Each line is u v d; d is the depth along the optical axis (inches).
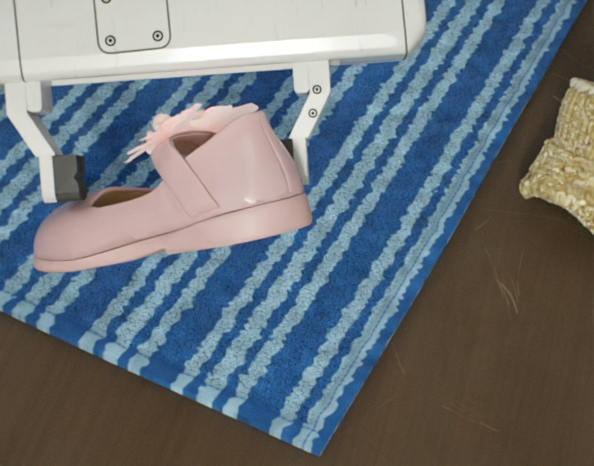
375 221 26.45
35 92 21.56
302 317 24.81
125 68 21.26
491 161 27.71
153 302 24.83
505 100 28.93
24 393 23.58
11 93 21.57
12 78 21.33
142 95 28.38
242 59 21.21
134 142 27.47
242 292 25.11
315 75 21.45
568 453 23.42
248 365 24.04
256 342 24.38
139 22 21.19
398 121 28.32
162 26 21.18
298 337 24.50
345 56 21.23
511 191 27.42
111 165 27.02
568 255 26.39
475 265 26.08
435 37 30.14
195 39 21.17
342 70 29.25
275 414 23.40
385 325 24.80
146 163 27.11
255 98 28.52
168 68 21.28
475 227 26.72
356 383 23.92
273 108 28.35
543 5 31.09
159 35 21.16
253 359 24.13
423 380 24.25
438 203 26.86
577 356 24.80
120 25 21.20
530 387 24.28
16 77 21.32
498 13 30.81
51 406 23.44
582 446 23.53
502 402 24.04
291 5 21.13
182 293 25.01
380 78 29.15
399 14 21.08
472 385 24.24
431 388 24.15
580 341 25.03
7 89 21.57
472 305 25.44
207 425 23.37
